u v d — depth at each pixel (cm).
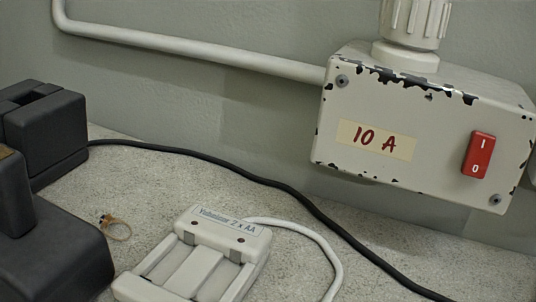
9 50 48.2
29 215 21.4
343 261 30.1
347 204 37.6
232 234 27.0
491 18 27.0
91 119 46.1
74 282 21.1
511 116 21.7
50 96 33.9
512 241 32.6
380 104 24.7
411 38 24.1
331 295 26.1
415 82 23.4
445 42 29.2
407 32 23.9
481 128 22.8
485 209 24.4
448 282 28.6
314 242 31.9
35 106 31.7
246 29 34.9
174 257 26.5
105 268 23.7
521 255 31.8
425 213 35.0
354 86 24.9
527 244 32.1
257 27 34.5
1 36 48.0
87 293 22.2
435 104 23.4
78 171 36.3
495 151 22.9
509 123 21.9
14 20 45.8
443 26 23.9
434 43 24.4
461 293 27.5
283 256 30.0
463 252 32.0
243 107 37.9
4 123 29.7
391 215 36.4
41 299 18.6
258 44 35.0
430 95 23.3
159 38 36.4
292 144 37.4
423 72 24.8
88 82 44.2
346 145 26.5
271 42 34.5
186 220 27.7
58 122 32.8
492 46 27.8
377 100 24.7
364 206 37.1
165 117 41.7
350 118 25.8
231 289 23.7
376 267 29.8
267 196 36.9
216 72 37.6
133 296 21.3
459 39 28.7
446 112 23.3
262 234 27.4
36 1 43.1
